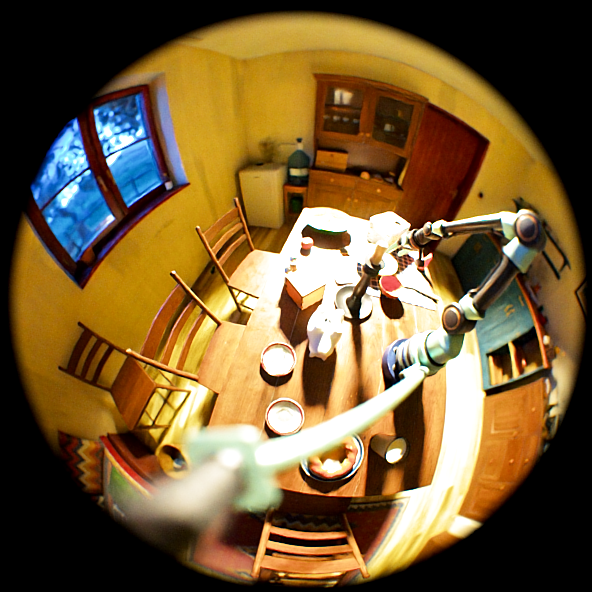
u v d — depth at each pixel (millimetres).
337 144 1350
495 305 1037
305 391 464
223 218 862
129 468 323
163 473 499
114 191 519
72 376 281
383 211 1588
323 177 1468
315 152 1398
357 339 560
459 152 849
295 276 580
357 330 579
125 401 553
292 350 517
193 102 529
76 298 381
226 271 1723
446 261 2013
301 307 598
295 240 851
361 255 761
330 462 333
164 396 974
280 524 453
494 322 1018
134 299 866
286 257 776
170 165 867
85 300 450
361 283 521
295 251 801
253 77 677
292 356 512
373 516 446
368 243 864
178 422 878
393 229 873
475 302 216
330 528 417
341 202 1668
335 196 1626
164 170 855
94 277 501
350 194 1551
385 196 1431
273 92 880
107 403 538
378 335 568
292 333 570
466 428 749
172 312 568
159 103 332
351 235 900
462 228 237
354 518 463
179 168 901
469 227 216
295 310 620
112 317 679
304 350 537
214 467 54
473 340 1267
